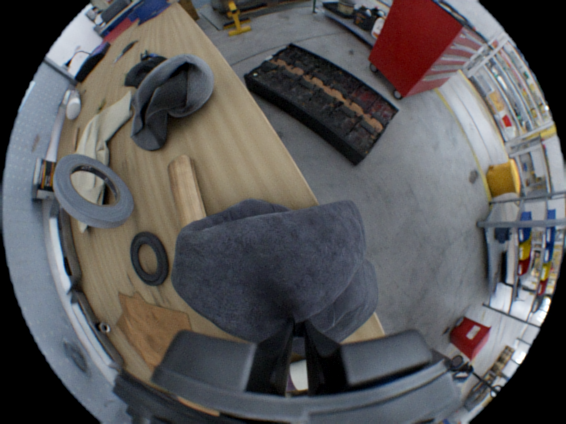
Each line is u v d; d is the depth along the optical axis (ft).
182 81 0.460
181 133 0.613
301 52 3.228
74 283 0.535
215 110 0.612
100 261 0.601
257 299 0.432
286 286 0.392
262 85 3.119
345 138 3.057
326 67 3.162
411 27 1.430
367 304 0.496
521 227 1.347
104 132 0.627
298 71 3.188
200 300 0.384
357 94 3.106
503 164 2.396
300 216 0.456
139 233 0.574
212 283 0.400
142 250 0.591
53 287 0.381
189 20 0.698
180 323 0.560
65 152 0.699
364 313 0.505
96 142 0.603
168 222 0.592
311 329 0.294
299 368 0.463
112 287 0.589
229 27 3.937
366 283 0.509
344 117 3.083
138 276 0.564
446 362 2.252
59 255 0.582
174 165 0.521
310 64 3.199
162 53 0.672
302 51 3.230
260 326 0.427
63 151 0.707
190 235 0.386
